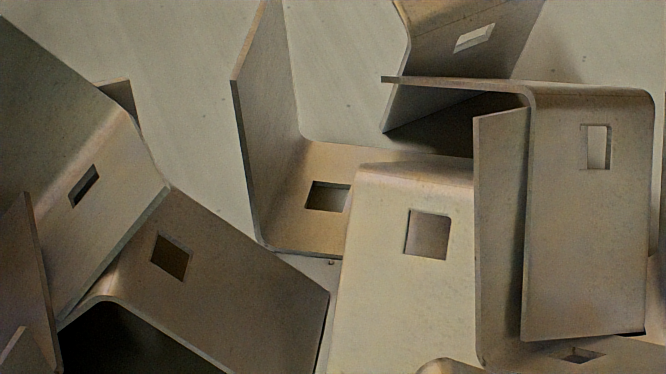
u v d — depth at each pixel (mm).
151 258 524
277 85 519
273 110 518
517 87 474
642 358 472
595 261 486
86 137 513
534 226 472
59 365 460
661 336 496
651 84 563
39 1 599
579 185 480
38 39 587
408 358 481
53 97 507
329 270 519
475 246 465
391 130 554
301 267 520
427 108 552
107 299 461
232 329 481
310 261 521
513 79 567
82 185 509
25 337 433
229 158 549
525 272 473
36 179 512
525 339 473
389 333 481
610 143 486
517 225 473
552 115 473
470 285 477
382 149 546
